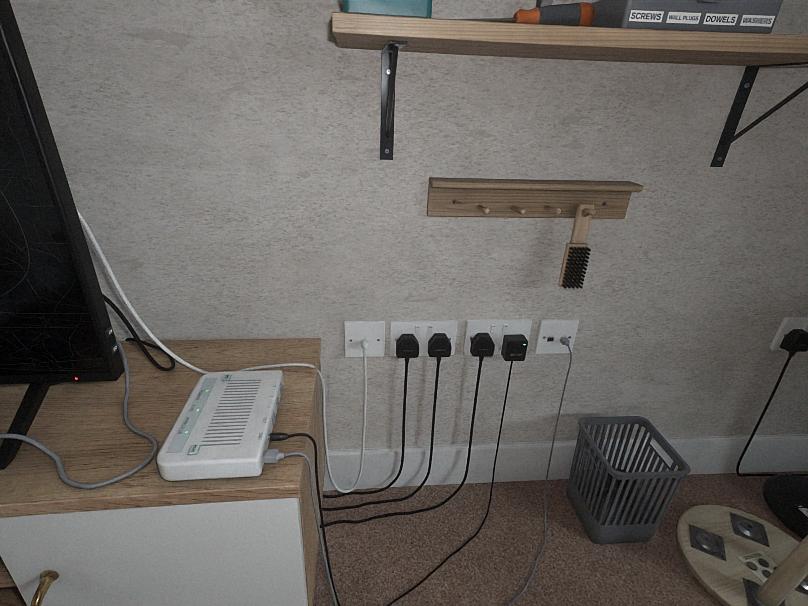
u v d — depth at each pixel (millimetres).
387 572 959
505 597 924
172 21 682
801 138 861
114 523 569
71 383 740
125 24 679
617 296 981
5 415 668
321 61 723
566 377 988
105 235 814
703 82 797
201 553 611
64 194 544
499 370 1042
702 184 883
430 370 1022
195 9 678
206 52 703
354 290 912
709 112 822
